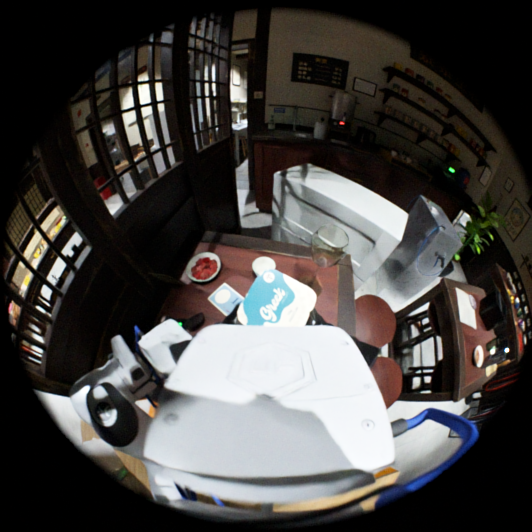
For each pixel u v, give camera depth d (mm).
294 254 557
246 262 531
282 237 1235
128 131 1264
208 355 73
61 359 117
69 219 171
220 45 225
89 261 251
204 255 511
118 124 192
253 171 1909
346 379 56
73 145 91
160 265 593
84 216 207
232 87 2165
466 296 468
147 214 461
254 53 587
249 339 90
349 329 413
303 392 51
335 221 816
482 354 250
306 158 1192
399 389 486
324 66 653
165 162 463
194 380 55
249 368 67
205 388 51
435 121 674
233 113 2820
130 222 379
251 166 1843
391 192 1224
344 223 783
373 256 761
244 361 71
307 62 647
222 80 478
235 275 501
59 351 119
